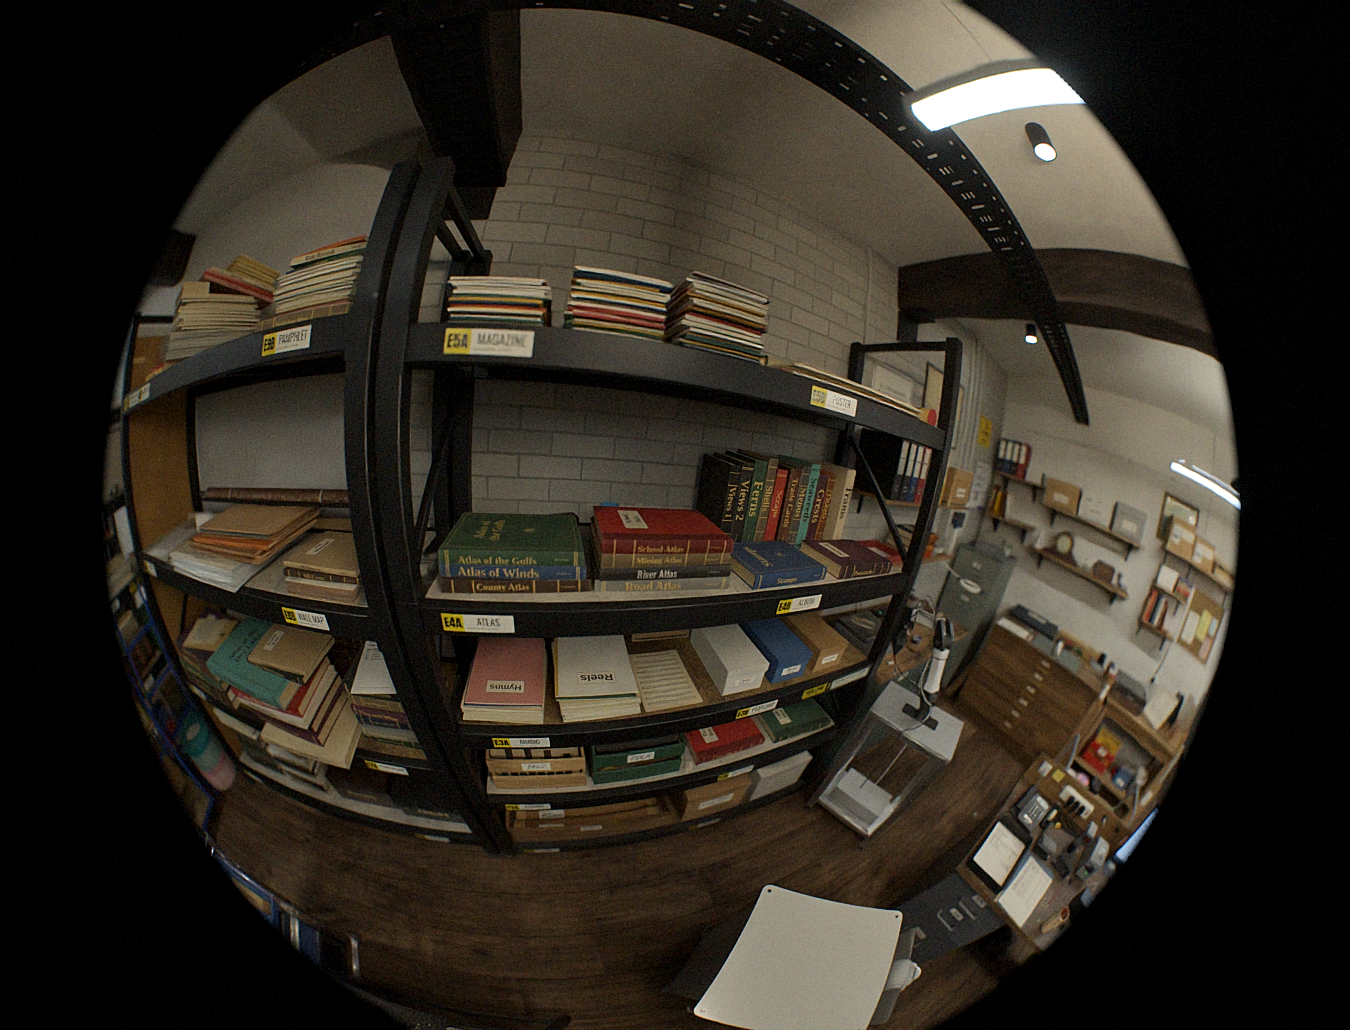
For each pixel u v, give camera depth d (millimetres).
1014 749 1349
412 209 370
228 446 617
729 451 1309
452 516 1103
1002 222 437
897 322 1538
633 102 656
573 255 1008
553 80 503
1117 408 1035
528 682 900
